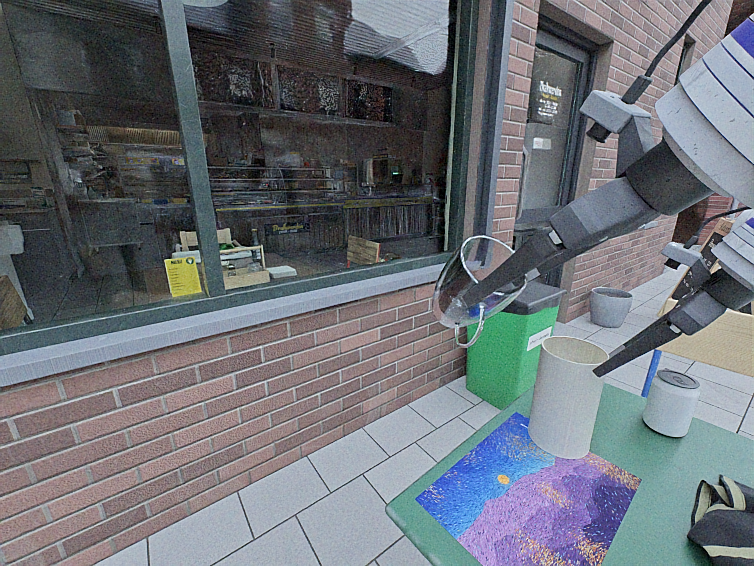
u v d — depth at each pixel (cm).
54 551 100.0
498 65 159.1
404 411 178.3
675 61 294.9
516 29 165.6
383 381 168.0
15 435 88.5
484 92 162.2
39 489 94.3
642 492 50.0
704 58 18.9
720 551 39.7
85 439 98.1
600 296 273.6
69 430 95.2
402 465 144.5
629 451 57.5
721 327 95.5
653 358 107.9
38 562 98.3
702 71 18.4
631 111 22.9
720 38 352.5
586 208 23.1
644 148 23.4
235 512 124.3
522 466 54.5
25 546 95.5
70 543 102.1
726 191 18.6
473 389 191.6
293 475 139.8
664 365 221.4
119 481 106.2
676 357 231.3
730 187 18.4
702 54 331.4
